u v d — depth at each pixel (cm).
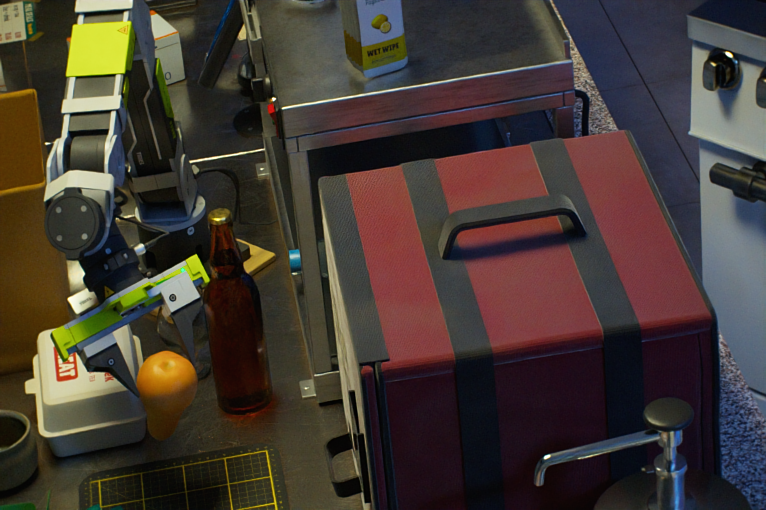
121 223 309.6
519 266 230.4
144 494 255.6
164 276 248.8
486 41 257.5
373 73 252.2
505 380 218.8
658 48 544.5
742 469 248.7
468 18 263.1
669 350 219.8
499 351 217.4
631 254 229.9
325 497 252.2
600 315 220.2
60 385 263.0
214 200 312.4
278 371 274.6
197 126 331.8
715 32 340.3
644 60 539.9
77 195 240.5
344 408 264.3
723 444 252.9
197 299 248.2
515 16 262.3
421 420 219.7
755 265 356.8
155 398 244.3
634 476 218.0
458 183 245.7
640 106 520.3
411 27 262.6
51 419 260.7
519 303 224.1
